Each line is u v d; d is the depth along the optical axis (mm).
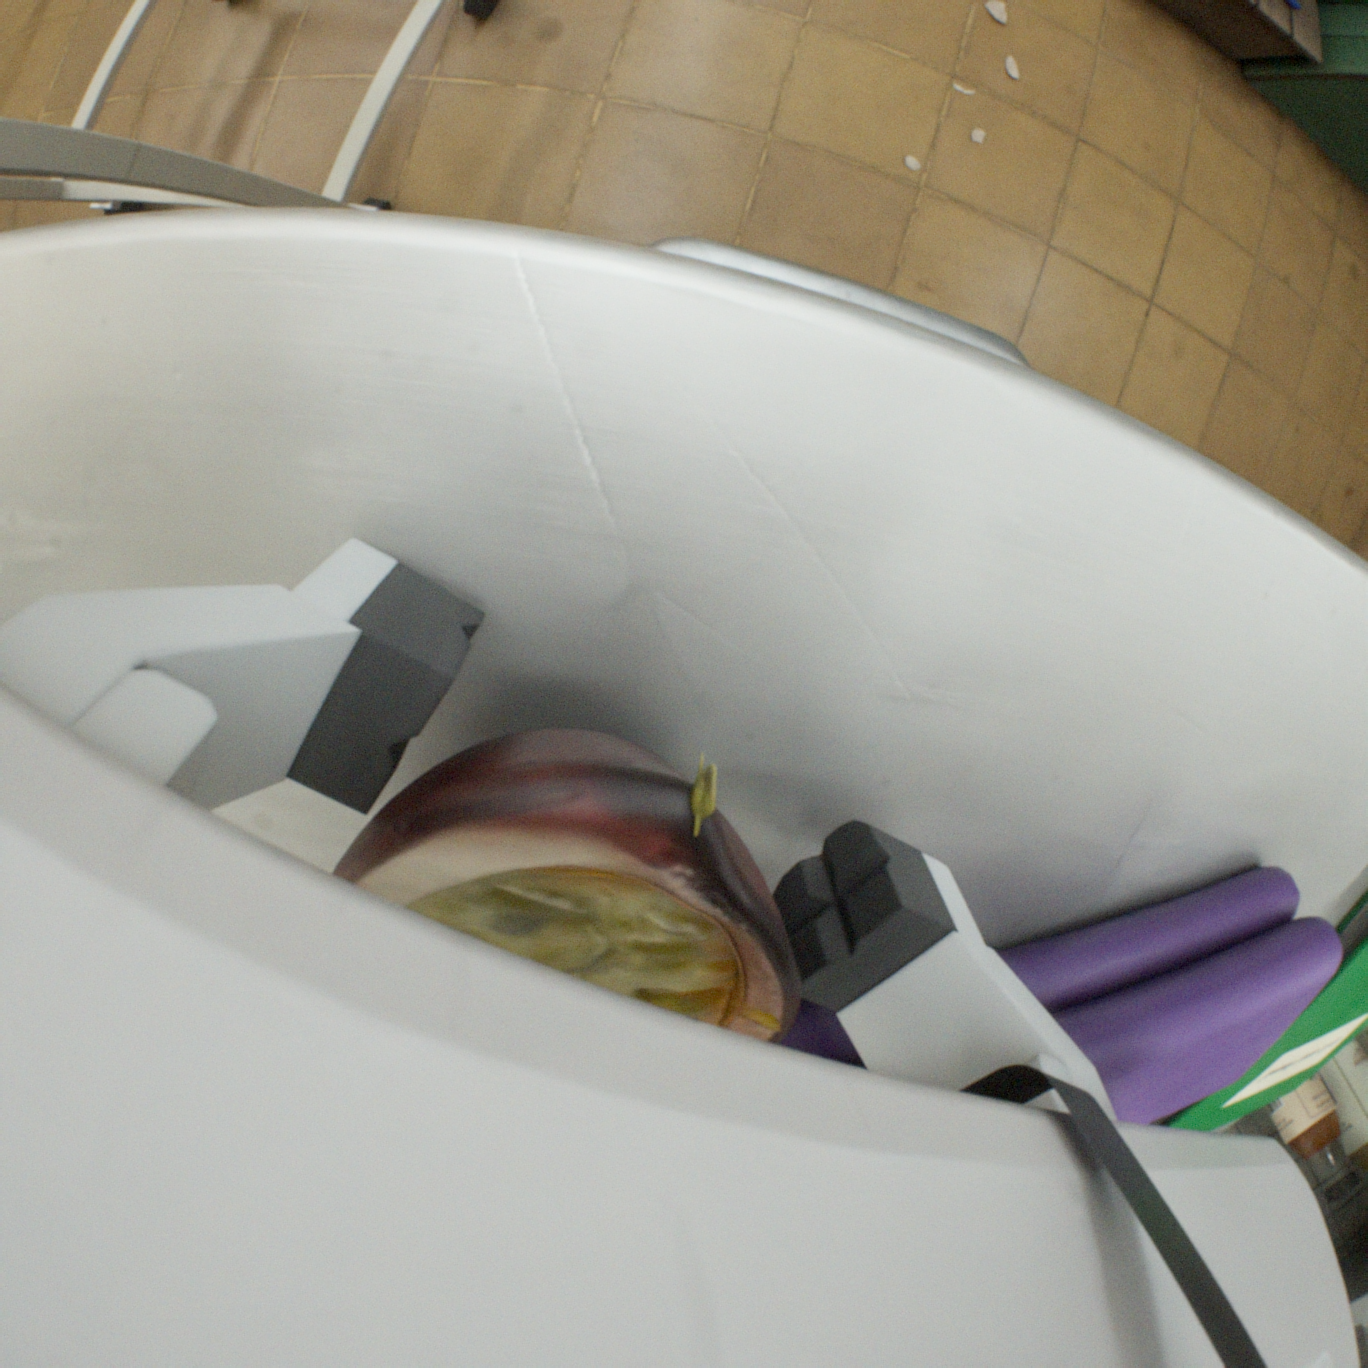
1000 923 119
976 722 92
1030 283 791
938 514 75
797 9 558
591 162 676
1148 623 86
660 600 78
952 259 772
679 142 670
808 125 662
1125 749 99
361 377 61
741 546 75
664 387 65
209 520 66
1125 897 122
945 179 706
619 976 68
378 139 620
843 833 86
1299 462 959
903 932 73
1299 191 653
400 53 432
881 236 753
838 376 66
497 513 70
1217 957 107
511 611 77
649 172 690
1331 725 105
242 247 51
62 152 159
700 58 601
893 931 73
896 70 613
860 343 64
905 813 100
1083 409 69
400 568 63
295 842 92
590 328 61
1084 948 114
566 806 53
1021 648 86
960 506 75
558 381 64
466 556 73
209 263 51
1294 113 537
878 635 83
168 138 549
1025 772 98
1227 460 954
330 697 56
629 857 56
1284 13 302
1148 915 118
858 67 612
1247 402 894
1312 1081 382
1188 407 900
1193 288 785
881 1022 76
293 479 65
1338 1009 178
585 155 670
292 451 64
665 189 705
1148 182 688
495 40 561
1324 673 96
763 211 729
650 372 64
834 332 63
